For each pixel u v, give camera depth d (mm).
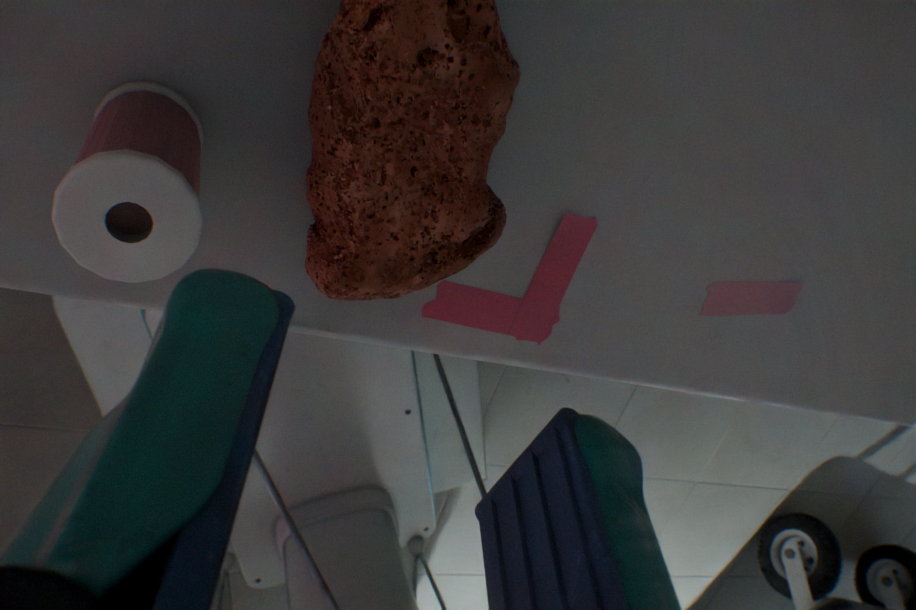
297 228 193
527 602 86
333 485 967
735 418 1510
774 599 1960
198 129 169
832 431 1638
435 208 163
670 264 239
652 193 222
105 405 874
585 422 94
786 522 1705
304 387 872
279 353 78
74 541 51
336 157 154
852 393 306
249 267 195
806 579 1611
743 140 222
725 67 208
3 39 152
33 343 970
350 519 942
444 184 161
